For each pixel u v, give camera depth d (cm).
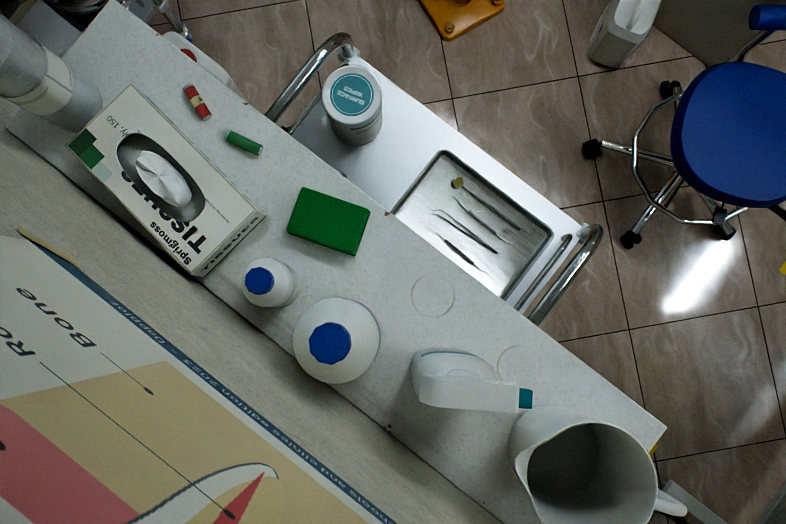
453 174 140.0
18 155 80.2
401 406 87.7
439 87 223.3
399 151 140.8
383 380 88.0
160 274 75.9
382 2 225.5
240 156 90.2
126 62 91.2
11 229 50.8
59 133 90.6
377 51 224.3
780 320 217.0
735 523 212.7
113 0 91.9
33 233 54.1
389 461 72.1
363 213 86.6
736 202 170.7
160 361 47.0
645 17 199.5
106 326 45.6
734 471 213.8
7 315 35.6
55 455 26.6
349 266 89.1
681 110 172.0
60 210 69.1
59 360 35.1
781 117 169.3
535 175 221.0
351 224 86.5
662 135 221.6
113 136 84.4
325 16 225.3
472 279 88.8
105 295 52.2
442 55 224.1
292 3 225.7
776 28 155.4
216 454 38.6
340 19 225.2
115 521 25.4
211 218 83.6
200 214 83.6
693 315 217.4
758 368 216.0
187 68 91.1
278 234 89.4
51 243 55.2
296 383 74.6
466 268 138.6
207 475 35.1
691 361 216.4
